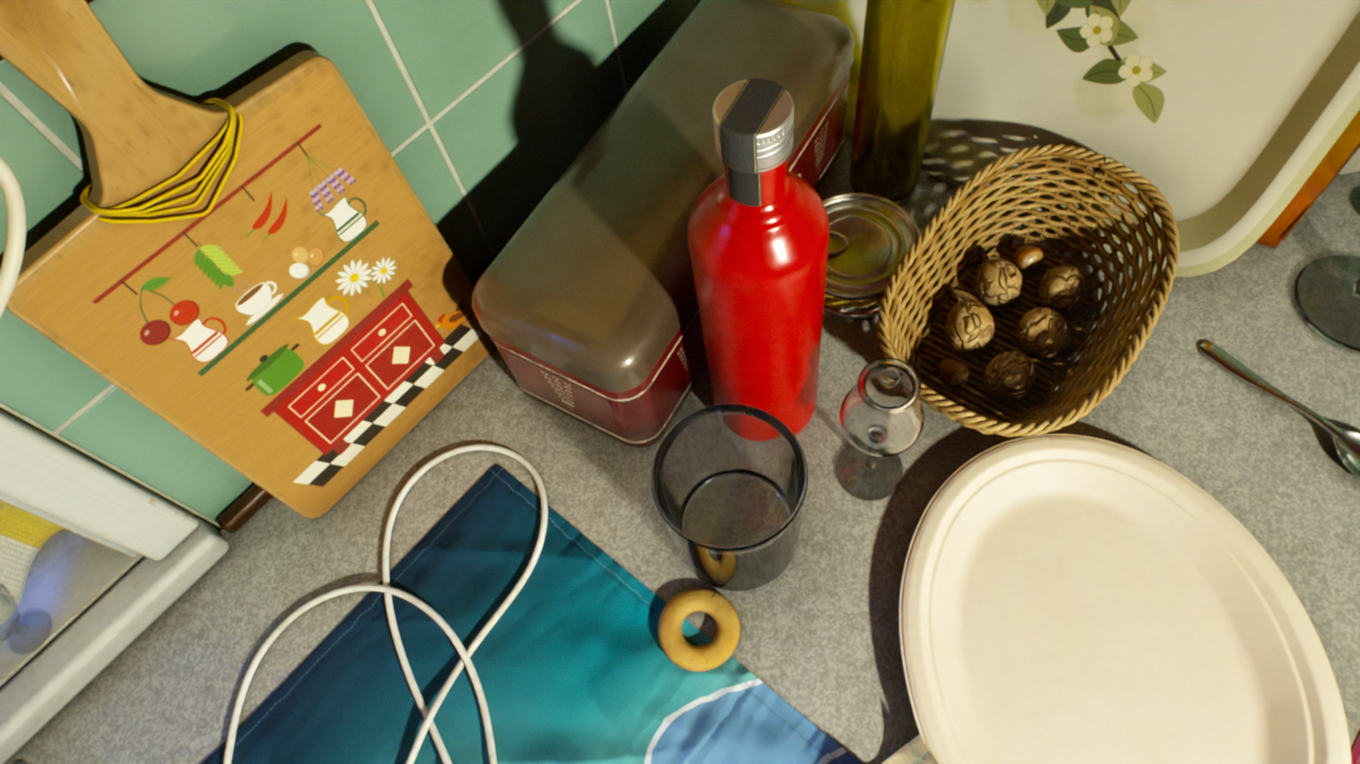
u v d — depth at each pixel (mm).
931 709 429
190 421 424
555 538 509
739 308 391
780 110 321
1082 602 462
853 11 611
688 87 528
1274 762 414
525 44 517
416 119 481
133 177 349
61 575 502
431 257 494
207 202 378
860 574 482
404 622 493
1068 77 542
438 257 498
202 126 361
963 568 476
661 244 470
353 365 488
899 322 515
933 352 542
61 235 342
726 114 322
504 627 486
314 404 480
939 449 514
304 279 435
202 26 363
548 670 472
